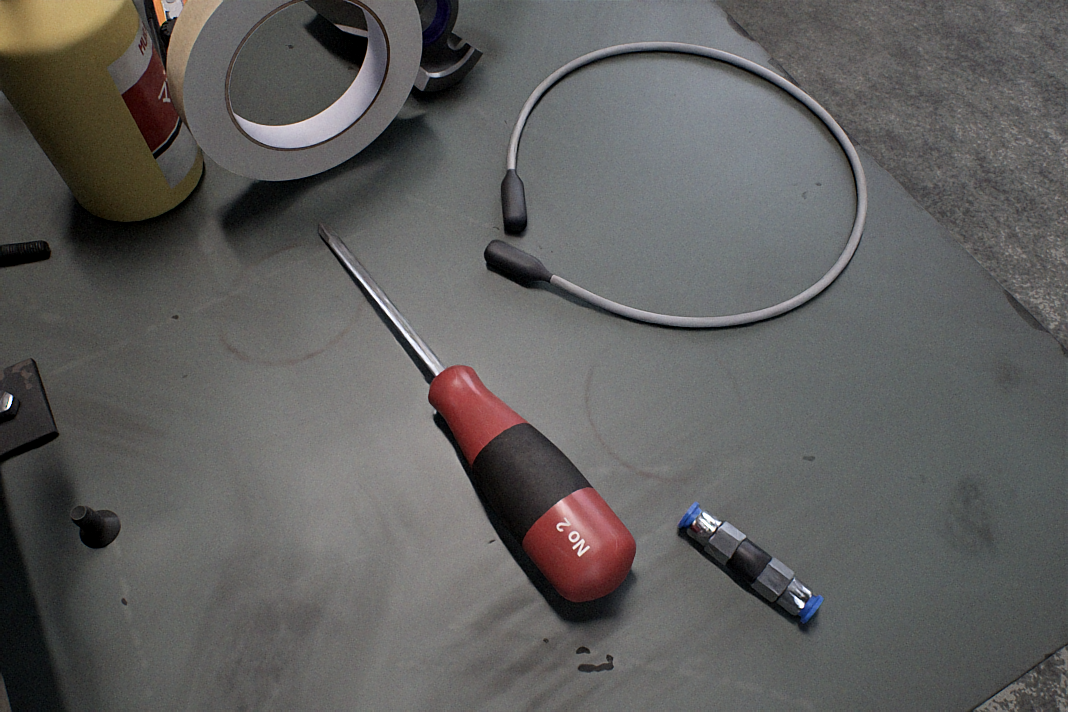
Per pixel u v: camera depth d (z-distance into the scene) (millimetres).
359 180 432
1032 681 1101
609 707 310
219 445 361
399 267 406
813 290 394
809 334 388
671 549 339
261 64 473
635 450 360
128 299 397
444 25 451
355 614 326
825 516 346
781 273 404
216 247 411
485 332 388
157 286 400
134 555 337
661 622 325
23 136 446
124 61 352
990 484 353
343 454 359
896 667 317
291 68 471
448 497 349
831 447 361
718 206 424
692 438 363
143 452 359
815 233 416
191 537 341
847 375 378
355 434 363
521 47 480
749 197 427
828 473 355
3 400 359
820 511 347
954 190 1502
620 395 373
